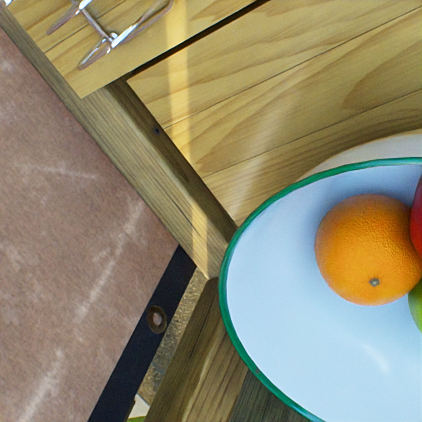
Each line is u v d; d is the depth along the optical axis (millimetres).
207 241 648
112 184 631
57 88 590
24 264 533
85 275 576
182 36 480
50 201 570
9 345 502
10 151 553
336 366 535
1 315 504
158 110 526
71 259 569
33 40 566
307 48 456
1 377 490
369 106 468
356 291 469
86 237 589
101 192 617
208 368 575
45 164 577
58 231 567
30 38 566
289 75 473
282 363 515
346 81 462
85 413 536
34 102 587
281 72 474
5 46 580
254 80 484
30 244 542
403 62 442
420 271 470
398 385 534
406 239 459
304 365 525
